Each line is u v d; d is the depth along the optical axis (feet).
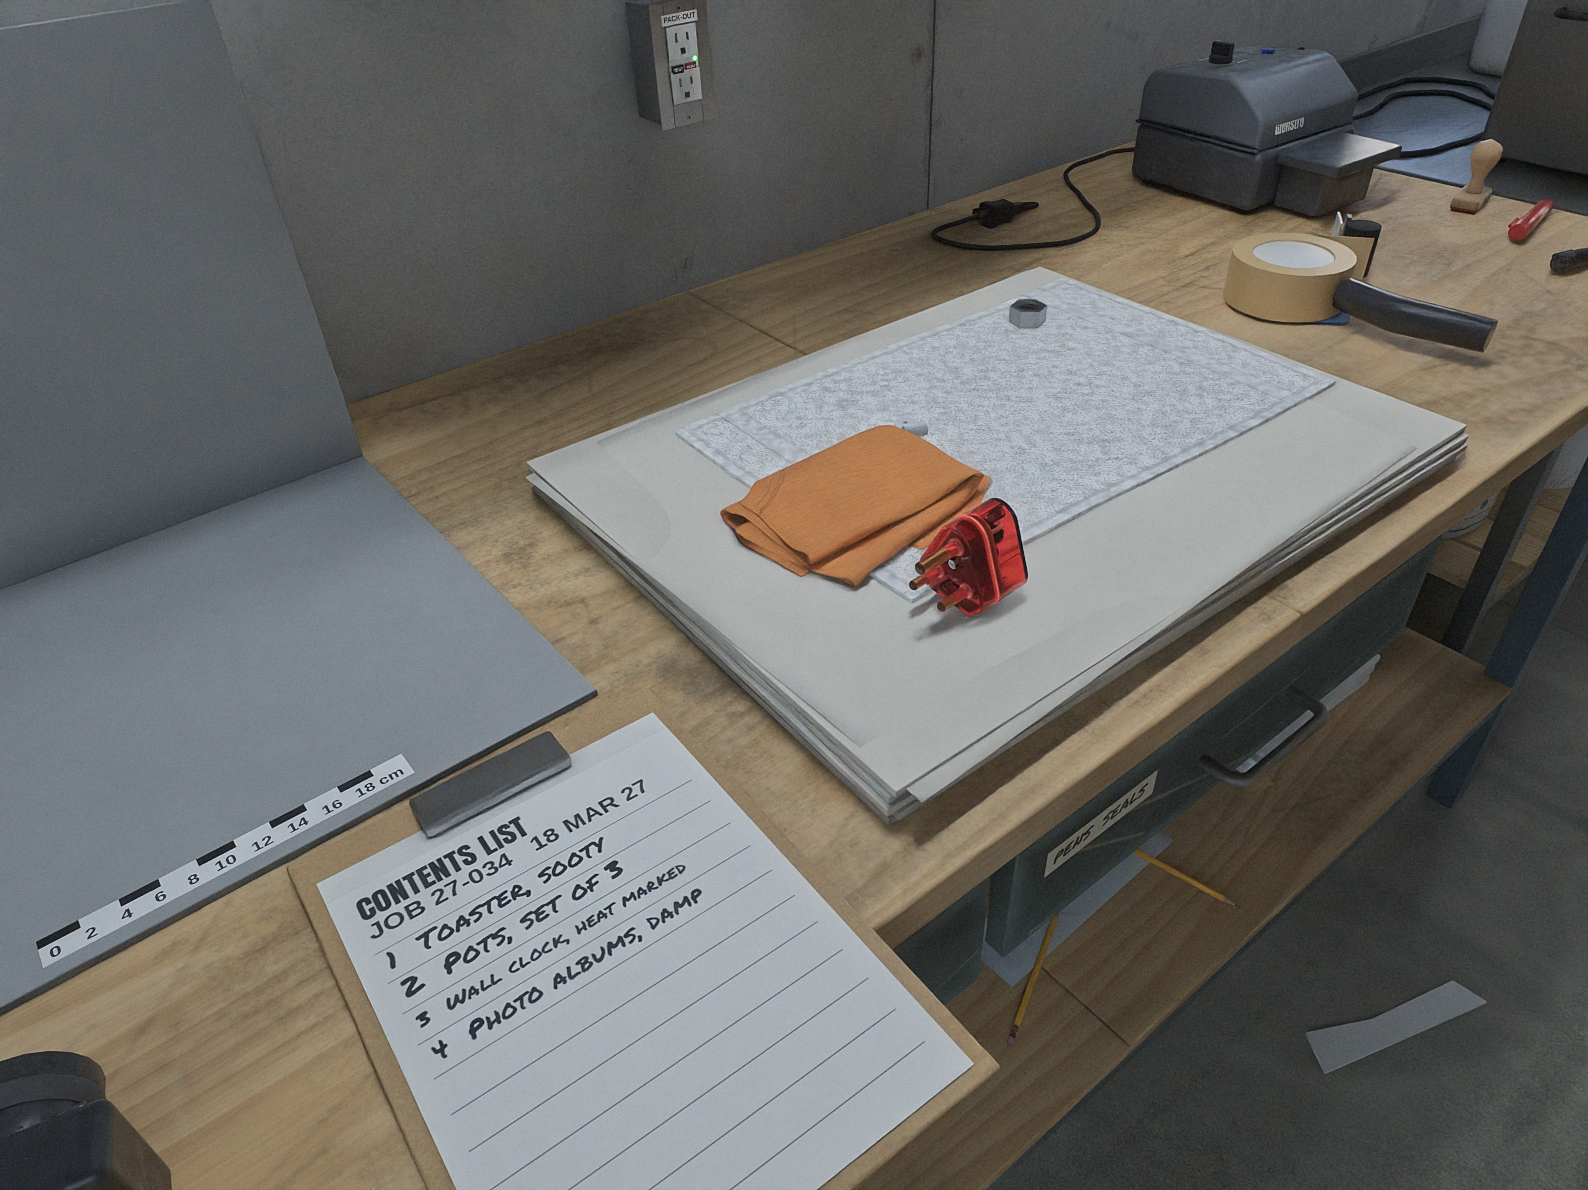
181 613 2.530
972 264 4.032
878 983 1.701
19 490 2.562
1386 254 3.934
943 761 1.957
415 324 3.402
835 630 2.254
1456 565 5.909
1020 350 3.207
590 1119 1.551
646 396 3.321
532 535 2.754
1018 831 1.976
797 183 4.063
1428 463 2.713
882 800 1.940
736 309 3.805
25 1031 1.720
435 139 3.175
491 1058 1.631
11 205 2.302
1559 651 6.323
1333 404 2.903
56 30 2.216
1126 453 2.729
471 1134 1.542
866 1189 3.345
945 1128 3.481
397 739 2.171
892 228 4.366
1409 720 4.796
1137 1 4.739
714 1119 1.543
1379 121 5.650
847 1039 1.630
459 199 3.302
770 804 2.020
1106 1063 3.627
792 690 2.116
